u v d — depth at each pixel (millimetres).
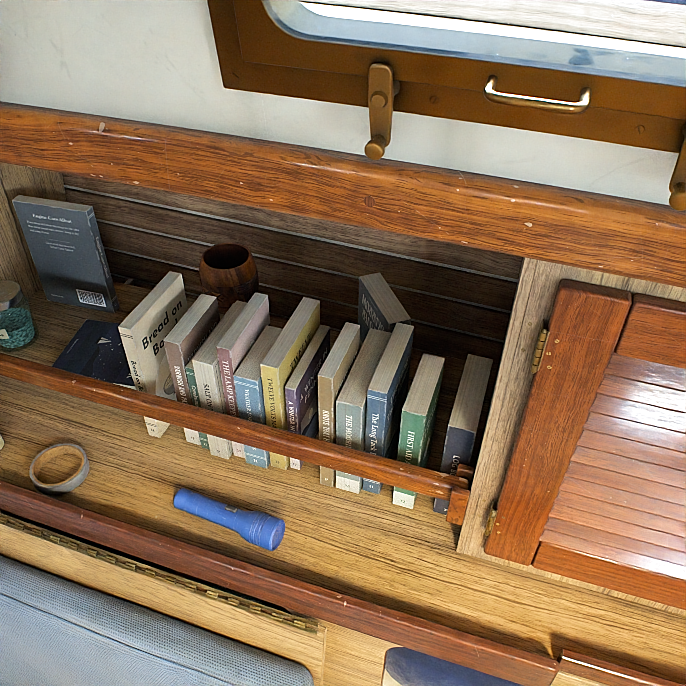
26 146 610
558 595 843
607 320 563
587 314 566
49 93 582
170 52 509
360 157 521
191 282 1343
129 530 871
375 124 469
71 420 1063
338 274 1222
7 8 526
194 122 555
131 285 1341
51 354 1182
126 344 910
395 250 1149
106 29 512
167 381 1018
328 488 968
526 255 514
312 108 507
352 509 941
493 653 755
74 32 524
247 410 916
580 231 485
